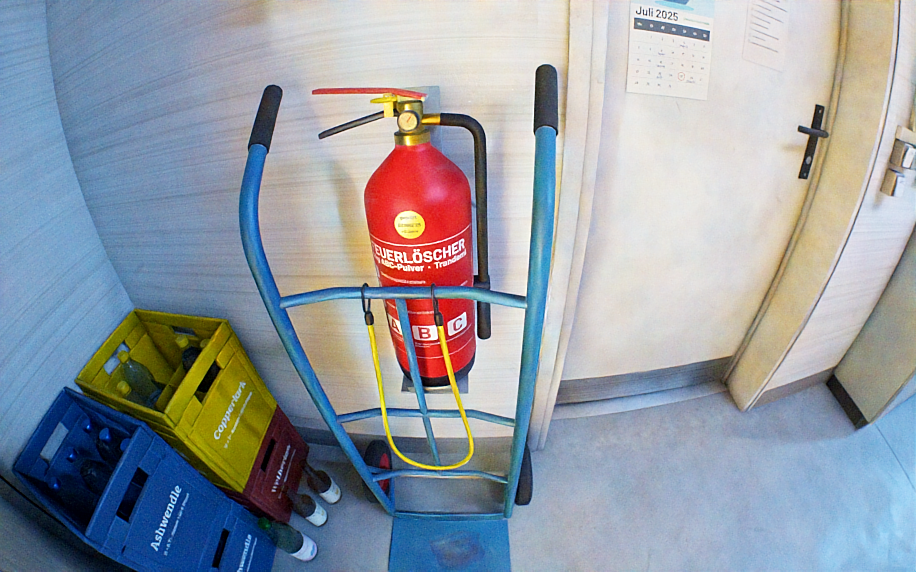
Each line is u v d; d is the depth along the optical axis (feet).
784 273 2.963
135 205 1.842
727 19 1.871
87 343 1.704
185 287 2.219
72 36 1.130
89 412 1.360
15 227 1.053
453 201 1.420
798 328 2.698
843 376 3.091
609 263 2.888
